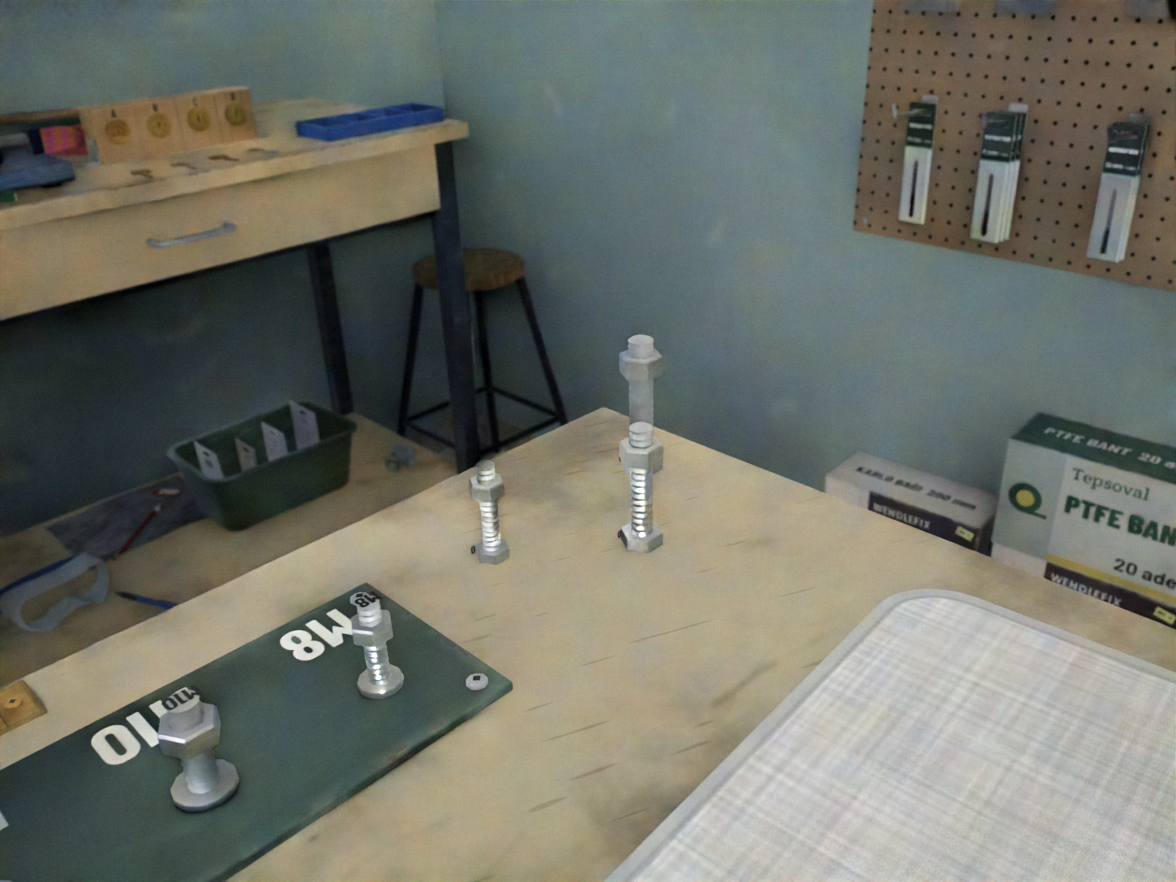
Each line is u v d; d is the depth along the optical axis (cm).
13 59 160.0
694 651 36.7
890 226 152.7
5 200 120.5
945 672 34.7
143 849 29.0
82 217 127.6
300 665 36.1
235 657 36.6
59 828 29.7
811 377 176.1
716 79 168.5
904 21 140.2
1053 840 28.3
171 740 29.0
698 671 35.7
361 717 33.6
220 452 188.0
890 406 166.7
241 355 204.4
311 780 31.1
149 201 133.0
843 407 173.5
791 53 157.0
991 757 31.1
